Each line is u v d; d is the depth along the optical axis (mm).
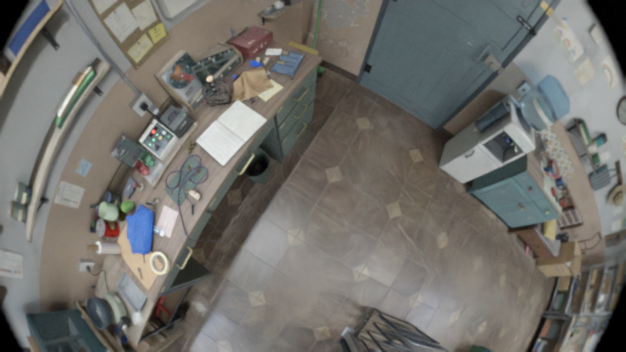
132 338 679
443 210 1610
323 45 1702
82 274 622
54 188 393
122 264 678
